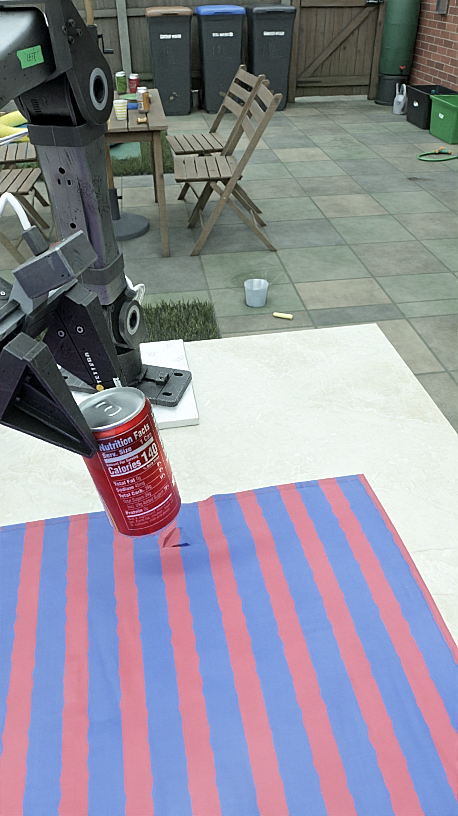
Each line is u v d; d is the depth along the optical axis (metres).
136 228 3.530
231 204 3.139
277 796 0.415
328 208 3.892
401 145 5.220
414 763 0.431
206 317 2.660
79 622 0.530
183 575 0.570
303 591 0.554
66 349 0.472
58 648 0.510
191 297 2.891
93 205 0.601
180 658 0.502
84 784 0.422
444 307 2.782
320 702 0.469
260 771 0.429
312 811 0.407
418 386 0.815
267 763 0.433
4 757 0.437
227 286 2.982
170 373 0.805
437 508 0.635
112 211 3.537
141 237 3.524
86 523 0.624
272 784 0.421
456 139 5.229
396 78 6.493
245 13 6.286
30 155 3.457
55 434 0.426
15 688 0.481
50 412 0.420
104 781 0.424
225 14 5.704
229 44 5.908
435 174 4.505
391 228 3.598
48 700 0.473
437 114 5.368
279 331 2.619
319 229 3.592
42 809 0.409
